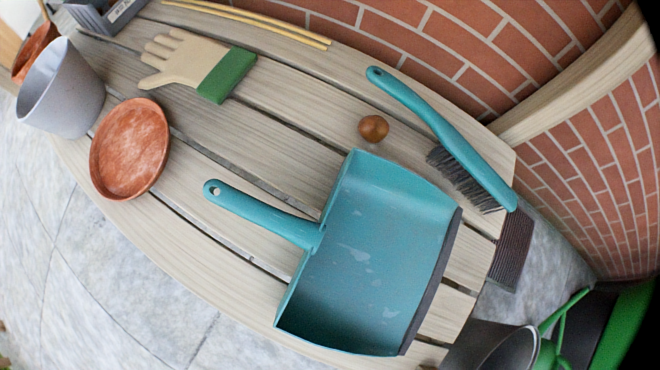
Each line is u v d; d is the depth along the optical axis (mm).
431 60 381
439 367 309
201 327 454
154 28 393
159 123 328
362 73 353
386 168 264
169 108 340
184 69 341
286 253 288
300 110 336
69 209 520
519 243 483
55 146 329
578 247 425
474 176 254
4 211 502
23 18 541
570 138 252
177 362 423
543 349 262
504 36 233
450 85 403
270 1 450
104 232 507
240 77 340
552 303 412
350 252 285
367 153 255
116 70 367
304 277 278
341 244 288
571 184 318
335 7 391
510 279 457
